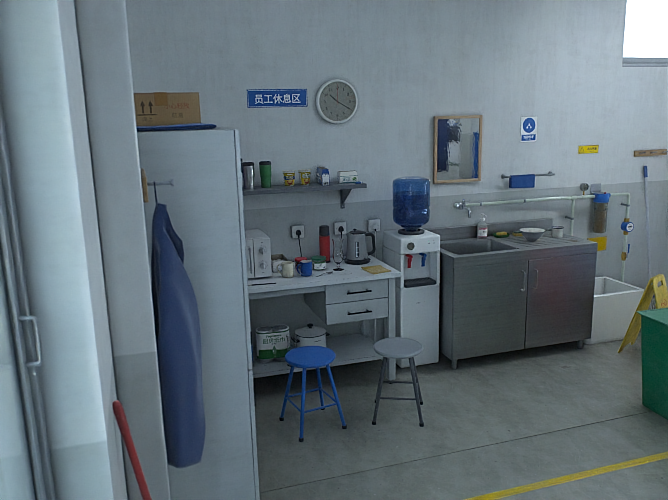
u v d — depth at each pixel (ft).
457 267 14.090
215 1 13.063
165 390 6.151
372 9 14.132
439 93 15.051
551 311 15.153
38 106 3.668
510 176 15.879
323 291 13.263
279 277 13.318
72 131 3.806
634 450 11.144
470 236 16.063
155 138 6.581
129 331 5.647
